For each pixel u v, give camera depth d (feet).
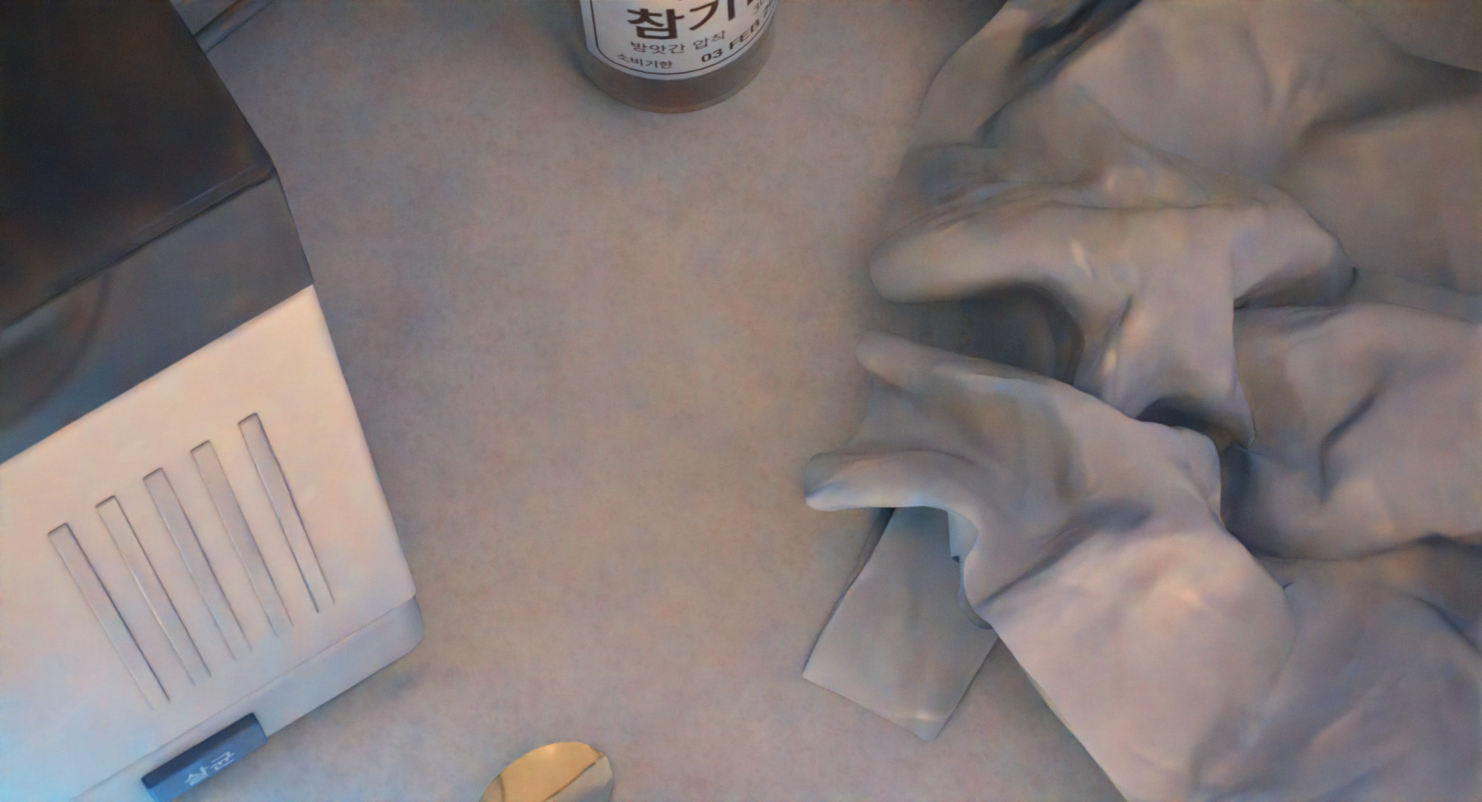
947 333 3.254
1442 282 3.236
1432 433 3.005
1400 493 3.008
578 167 3.335
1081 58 3.201
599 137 3.346
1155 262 3.004
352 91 3.376
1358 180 3.253
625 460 3.217
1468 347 3.020
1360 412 3.049
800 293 3.275
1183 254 3.012
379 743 3.122
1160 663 2.967
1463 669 3.000
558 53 3.383
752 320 3.266
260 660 2.928
